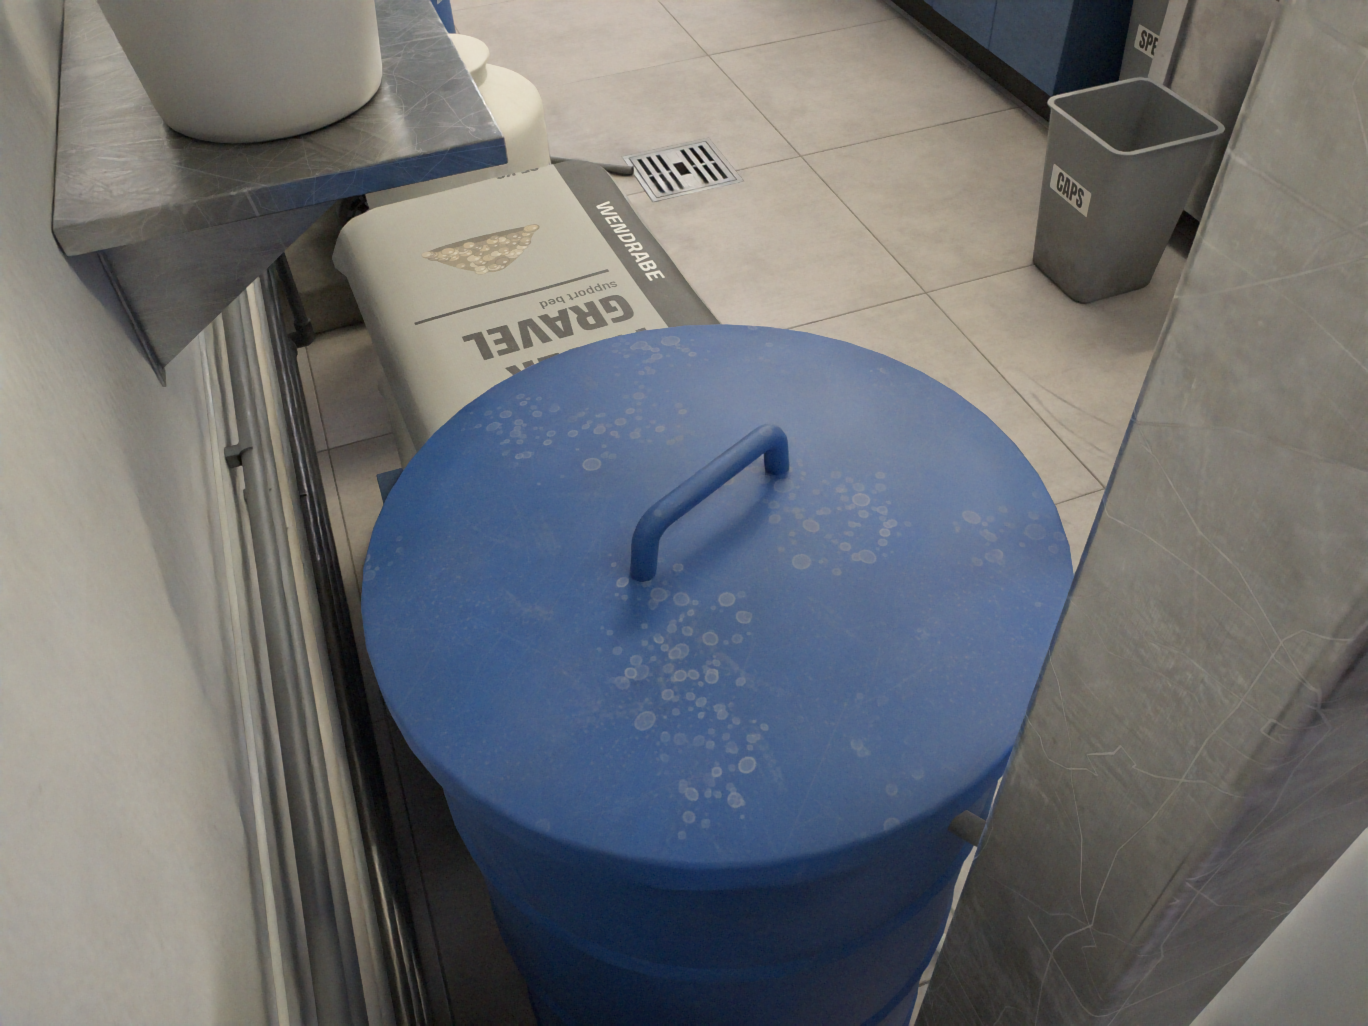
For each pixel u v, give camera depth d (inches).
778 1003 28.34
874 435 28.38
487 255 49.02
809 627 24.05
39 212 26.99
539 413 29.56
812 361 30.77
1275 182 4.00
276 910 29.99
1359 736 5.09
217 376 47.50
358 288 49.41
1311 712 4.67
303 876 30.78
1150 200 78.40
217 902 24.85
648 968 26.49
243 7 27.15
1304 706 4.66
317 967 28.98
